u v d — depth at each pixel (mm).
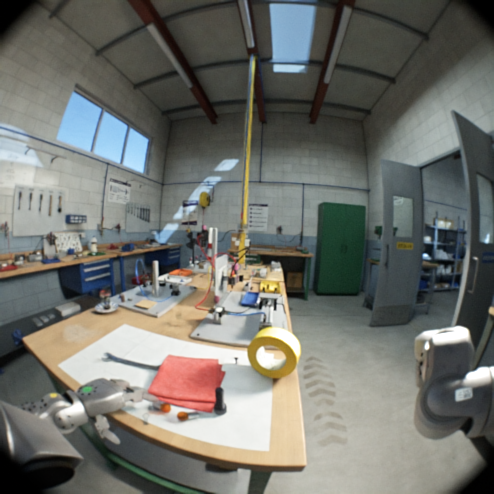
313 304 3196
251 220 4156
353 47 1622
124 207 3134
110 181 2667
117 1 645
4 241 903
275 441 227
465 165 732
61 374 251
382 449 511
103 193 2551
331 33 1419
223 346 565
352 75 2259
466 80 621
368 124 3372
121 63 1870
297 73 2527
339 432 752
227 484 379
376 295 2168
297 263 4089
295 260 4091
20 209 1097
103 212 2606
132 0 658
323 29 1438
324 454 605
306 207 3994
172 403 296
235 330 657
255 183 4101
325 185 3841
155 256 3749
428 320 2043
